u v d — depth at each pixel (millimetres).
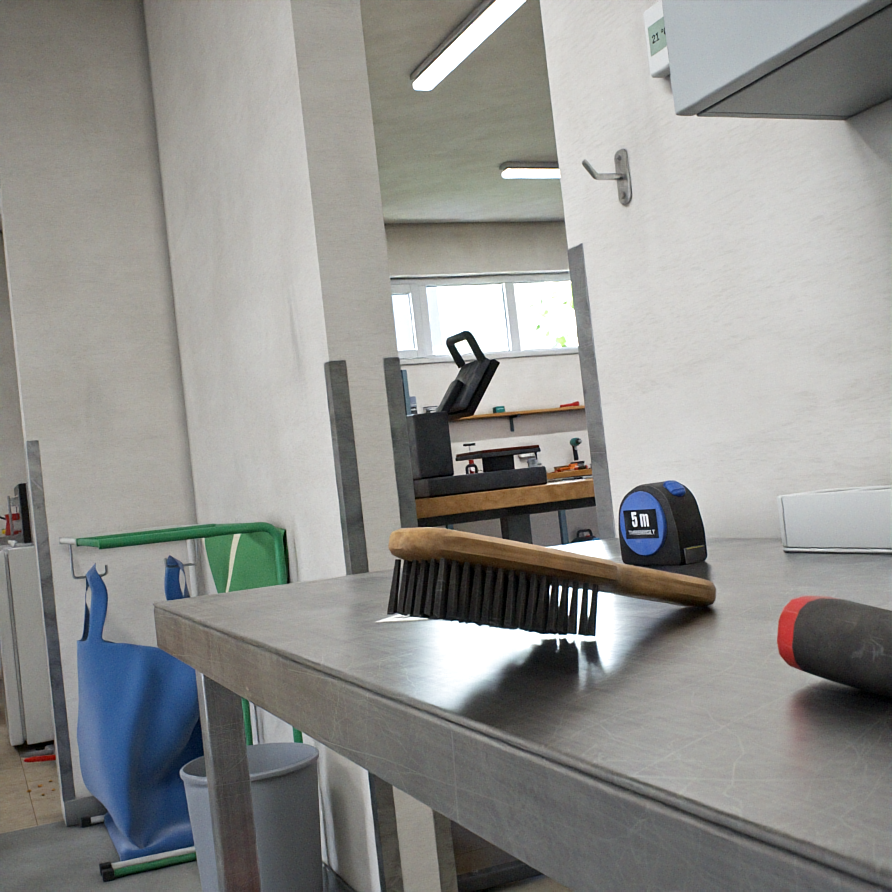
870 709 372
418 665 564
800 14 764
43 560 3606
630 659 515
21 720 4796
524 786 387
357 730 553
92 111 3753
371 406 2361
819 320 1019
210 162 3140
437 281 8669
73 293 3694
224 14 2853
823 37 760
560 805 364
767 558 900
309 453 2521
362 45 2404
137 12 3830
